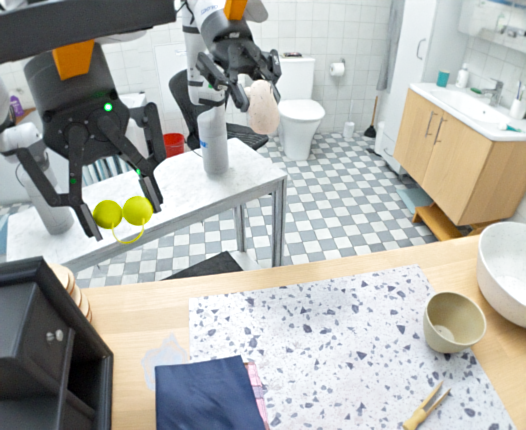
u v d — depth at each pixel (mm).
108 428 367
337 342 485
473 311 449
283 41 2565
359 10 2464
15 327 266
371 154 2844
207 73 425
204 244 1953
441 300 478
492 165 1363
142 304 545
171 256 1874
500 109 1549
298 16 2442
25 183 736
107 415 379
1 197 2231
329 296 556
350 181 2488
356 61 2768
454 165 1560
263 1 2325
